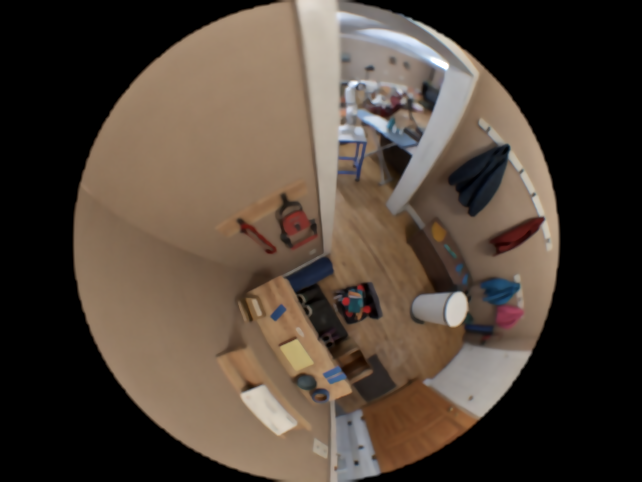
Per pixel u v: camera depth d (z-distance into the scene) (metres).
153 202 0.243
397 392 1.067
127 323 0.093
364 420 0.780
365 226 1.952
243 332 0.589
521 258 0.377
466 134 0.581
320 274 1.720
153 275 0.263
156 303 0.231
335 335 1.487
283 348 0.702
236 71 0.125
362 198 2.103
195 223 0.423
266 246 0.880
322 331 1.551
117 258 0.129
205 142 0.237
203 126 0.200
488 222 0.773
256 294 0.827
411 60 1.622
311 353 0.692
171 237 0.386
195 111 0.155
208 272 0.592
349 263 1.806
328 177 0.588
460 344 1.178
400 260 1.761
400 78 2.676
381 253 1.814
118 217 0.147
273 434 0.184
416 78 2.554
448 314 0.875
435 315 1.043
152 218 0.272
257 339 0.657
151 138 0.121
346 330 1.537
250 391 0.298
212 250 0.610
